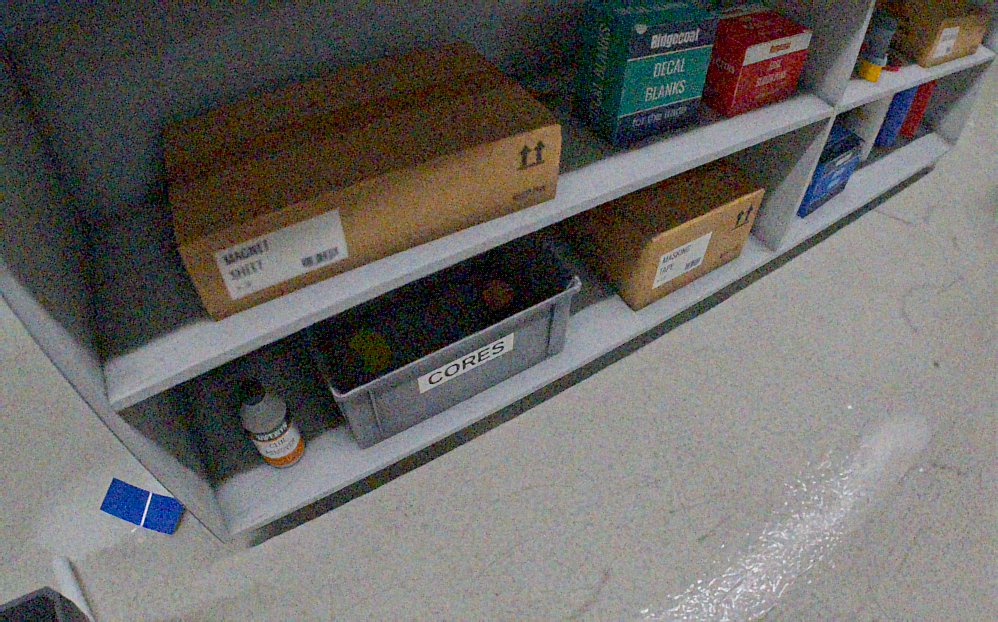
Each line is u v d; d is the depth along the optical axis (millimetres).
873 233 1476
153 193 714
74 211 633
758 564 899
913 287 1345
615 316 1096
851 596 849
